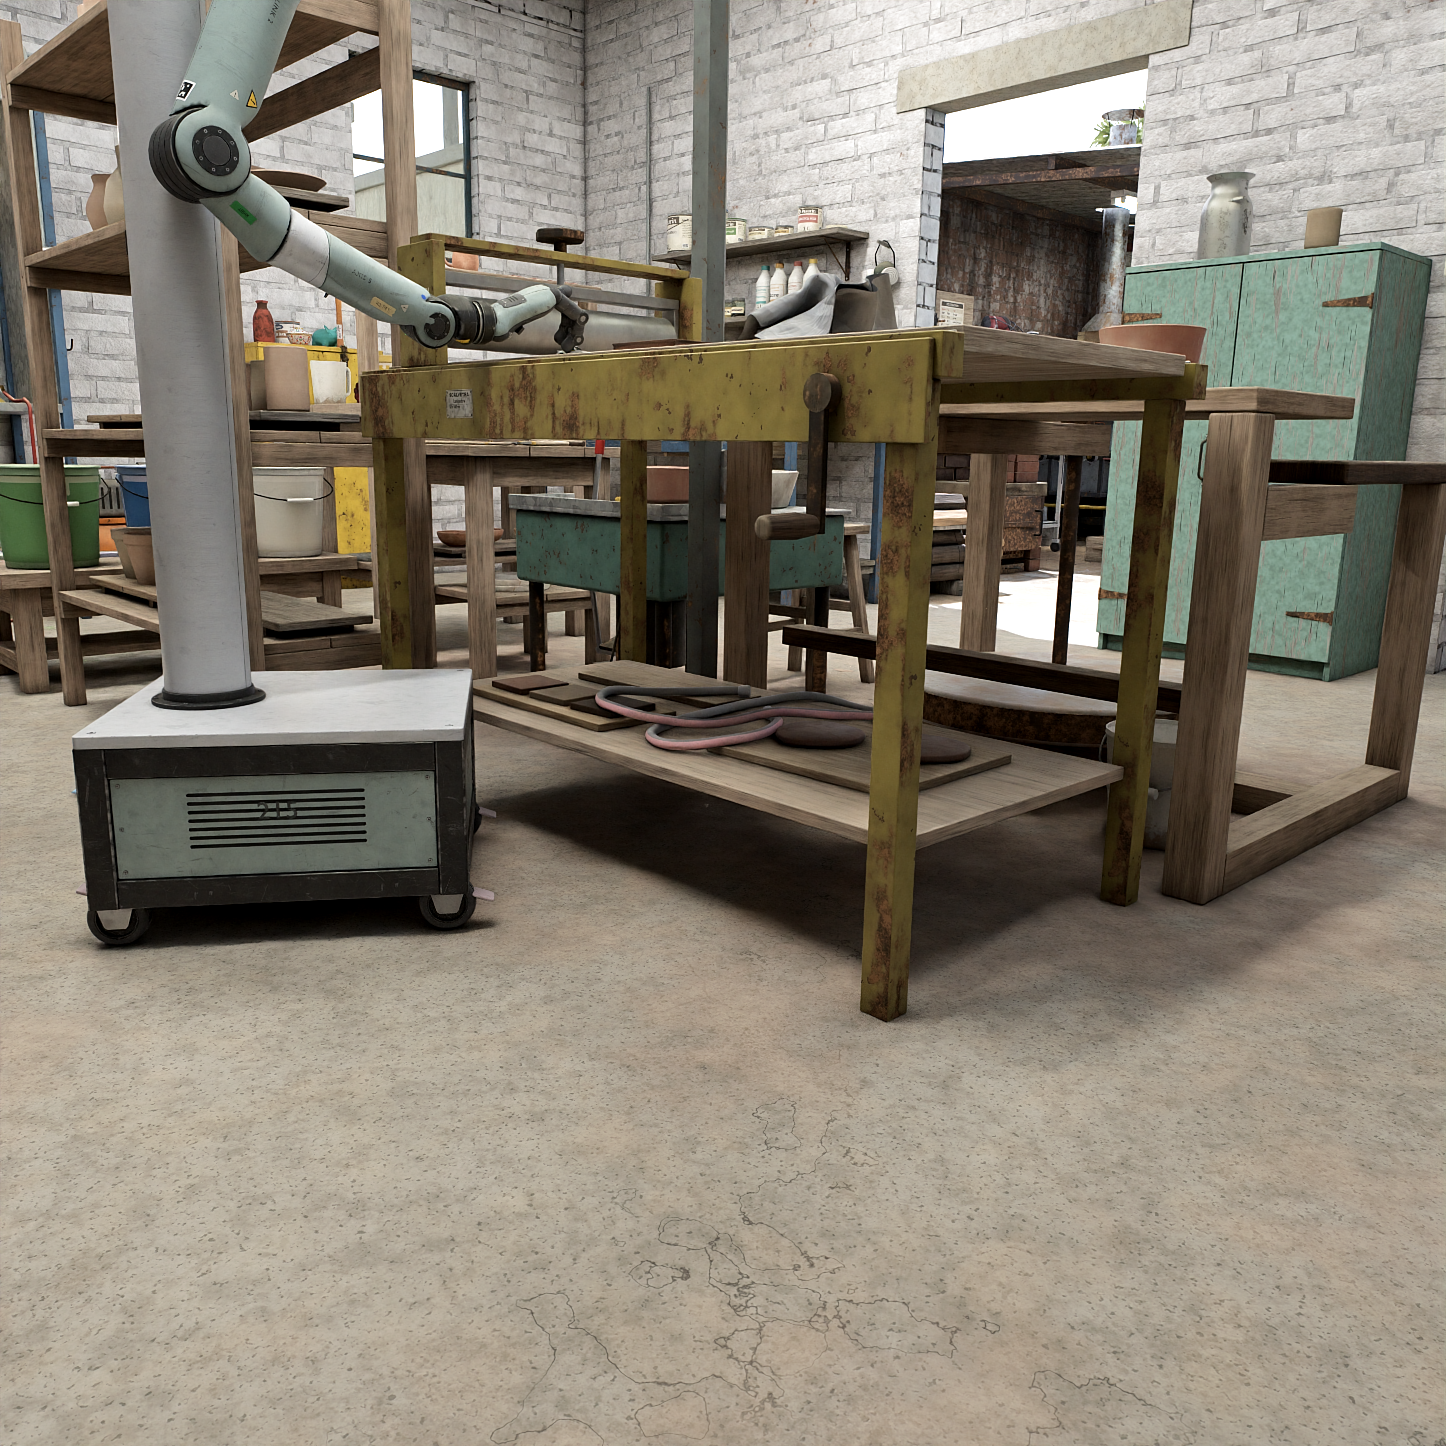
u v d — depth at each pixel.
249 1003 1.488
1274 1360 0.929
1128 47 4.376
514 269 6.488
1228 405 1.732
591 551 2.950
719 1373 0.906
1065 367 1.540
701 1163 1.171
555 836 2.145
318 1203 1.099
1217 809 1.842
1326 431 3.651
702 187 2.494
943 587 5.930
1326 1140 1.230
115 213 2.714
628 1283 1.001
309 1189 1.120
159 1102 1.262
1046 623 4.967
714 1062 1.365
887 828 1.423
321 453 2.317
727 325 5.922
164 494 1.679
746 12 5.687
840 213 5.439
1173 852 1.887
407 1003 1.495
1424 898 1.916
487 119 6.236
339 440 2.342
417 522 2.432
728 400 1.505
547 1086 1.307
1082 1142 1.219
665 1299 0.983
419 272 2.019
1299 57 3.975
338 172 5.751
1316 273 3.612
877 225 5.301
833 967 1.621
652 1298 0.984
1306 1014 1.508
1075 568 7.407
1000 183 7.867
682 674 2.506
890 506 1.355
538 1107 1.265
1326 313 3.606
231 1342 0.928
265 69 1.559
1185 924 1.792
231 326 2.120
